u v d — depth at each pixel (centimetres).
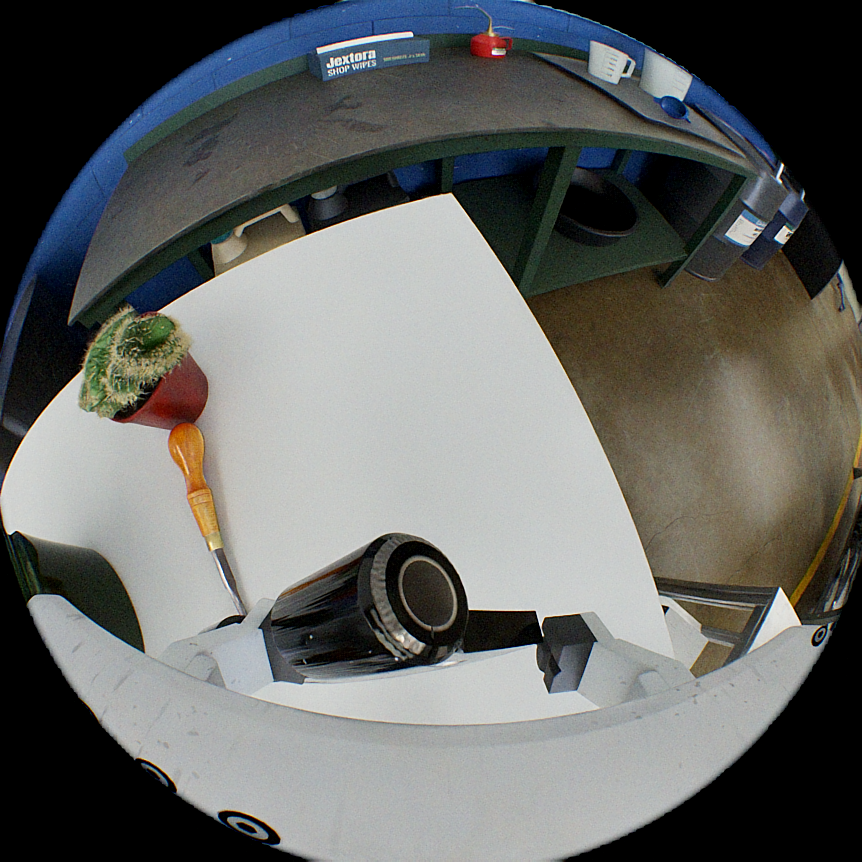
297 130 39.6
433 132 38.7
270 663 7.6
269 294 29.2
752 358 129.7
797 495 113.3
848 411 128.6
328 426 26.4
